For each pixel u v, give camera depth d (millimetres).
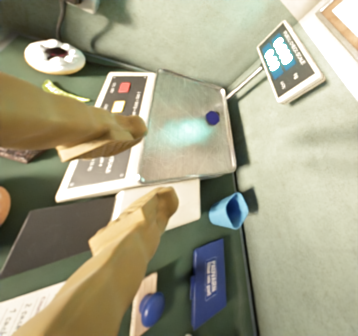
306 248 334
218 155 423
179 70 585
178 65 564
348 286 272
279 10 473
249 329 342
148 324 221
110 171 281
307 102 421
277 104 496
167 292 292
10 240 220
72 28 387
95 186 264
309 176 368
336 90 374
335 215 312
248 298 372
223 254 372
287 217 381
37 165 269
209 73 636
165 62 539
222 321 320
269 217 416
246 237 452
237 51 571
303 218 354
